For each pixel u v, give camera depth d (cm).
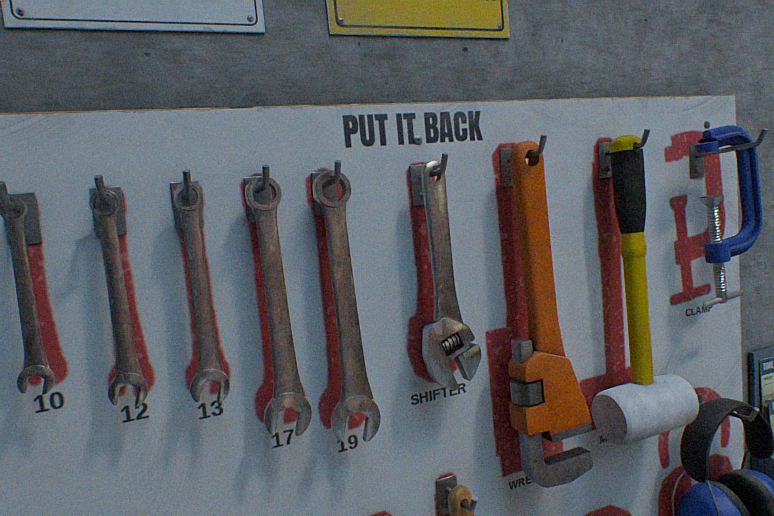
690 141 65.6
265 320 48.5
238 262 47.3
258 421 48.8
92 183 42.9
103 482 44.5
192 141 45.4
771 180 76.6
